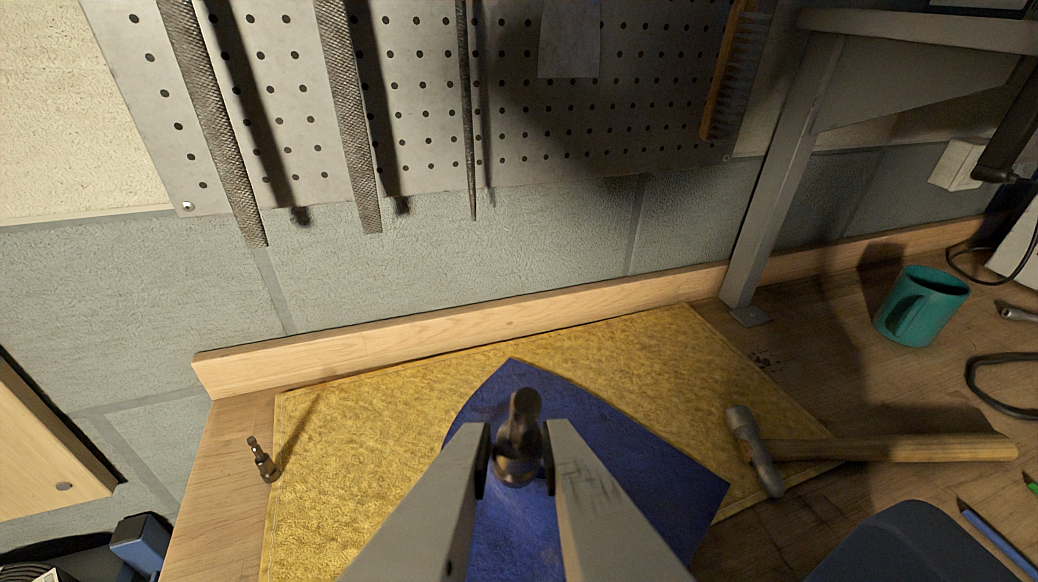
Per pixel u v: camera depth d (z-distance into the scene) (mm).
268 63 337
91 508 539
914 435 451
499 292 568
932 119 668
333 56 313
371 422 466
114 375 451
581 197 528
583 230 558
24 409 413
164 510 583
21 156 326
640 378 536
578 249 573
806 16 469
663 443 454
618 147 489
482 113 416
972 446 442
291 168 386
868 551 262
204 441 443
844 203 711
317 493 398
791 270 731
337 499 394
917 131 672
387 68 368
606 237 578
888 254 813
